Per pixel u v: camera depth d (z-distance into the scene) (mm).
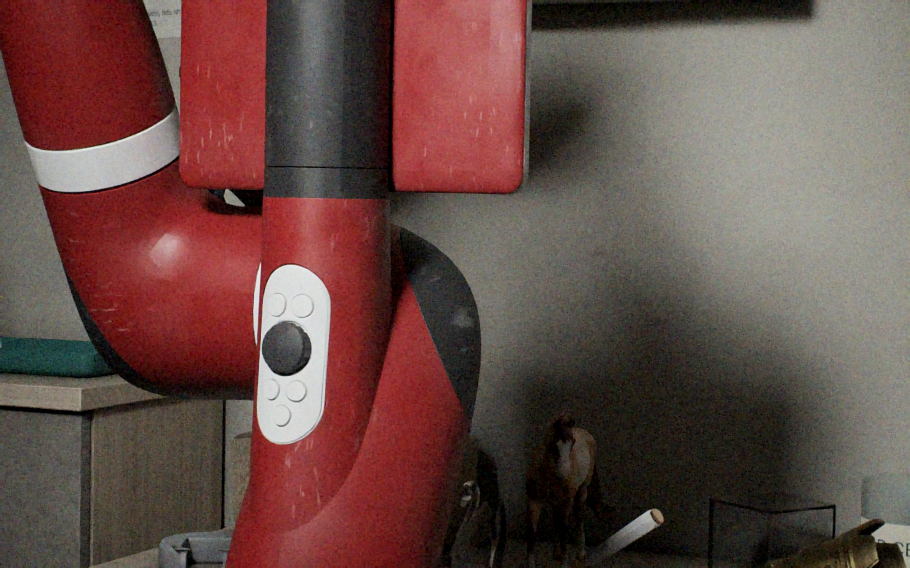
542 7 1842
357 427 1167
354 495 1161
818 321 1739
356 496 1161
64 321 2094
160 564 1675
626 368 1819
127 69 1249
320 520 1157
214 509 1990
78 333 2086
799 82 1739
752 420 1769
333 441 1161
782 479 1759
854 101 1718
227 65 1251
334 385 1162
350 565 1156
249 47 1243
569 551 1800
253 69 1242
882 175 1710
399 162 1197
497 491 1881
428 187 1192
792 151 1744
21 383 1789
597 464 1835
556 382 1850
